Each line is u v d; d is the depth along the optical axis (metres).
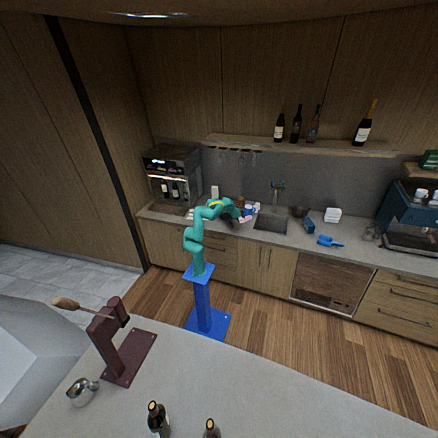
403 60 1.730
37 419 1.216
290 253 2.156
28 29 1.654
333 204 2.433
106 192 2.325
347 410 1.203
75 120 1.941
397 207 1.955
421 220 1.836
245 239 2.211
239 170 2.540
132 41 2.193
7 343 1.603
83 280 2.982
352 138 2.058
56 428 1.185
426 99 1.807
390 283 2.001
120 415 1.199
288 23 1.790
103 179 2.232
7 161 2.494
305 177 2.356
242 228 2.300
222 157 2.516
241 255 2.387
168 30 2.053
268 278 2.453
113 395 1.259
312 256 2.097
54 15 1.594
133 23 1.824
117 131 2.201
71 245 3.107
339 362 2.202
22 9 1.353
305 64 1.879
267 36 1.861
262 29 1.850
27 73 1.843
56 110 1.945
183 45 2.072
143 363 1.359
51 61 1.724
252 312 2.555
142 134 2.530
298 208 2.373
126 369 1.331
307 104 2.013
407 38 1.672
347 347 2.301
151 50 2.178
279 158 2.325
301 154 2.240
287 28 1.804
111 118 2.121
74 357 1.744
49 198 2.655
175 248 2.671
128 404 1.228
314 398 1.231
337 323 2.477
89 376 1.331
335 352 2.263
